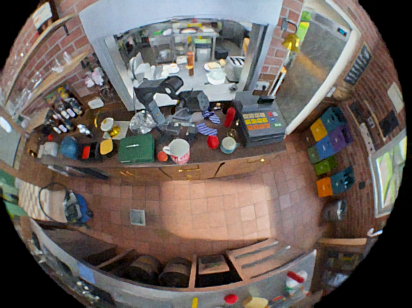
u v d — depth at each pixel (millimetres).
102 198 1411
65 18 173
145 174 1094
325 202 1252
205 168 1040
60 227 819
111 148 773
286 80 1797
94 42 417
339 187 932
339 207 889
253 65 780
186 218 1365
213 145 818
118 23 374
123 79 782
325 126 1300
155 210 1402
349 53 447
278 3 315
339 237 686
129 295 246
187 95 439
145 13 373
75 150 755
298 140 1879
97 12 268
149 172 1027
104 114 1025
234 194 1510
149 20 412
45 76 426
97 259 597
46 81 396
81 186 1454
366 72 452
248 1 344
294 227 1166
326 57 825
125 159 737
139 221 1307
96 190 1461
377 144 439
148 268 759
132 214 1398
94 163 797
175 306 253
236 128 949
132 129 941
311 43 970
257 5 356
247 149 863
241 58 1175
